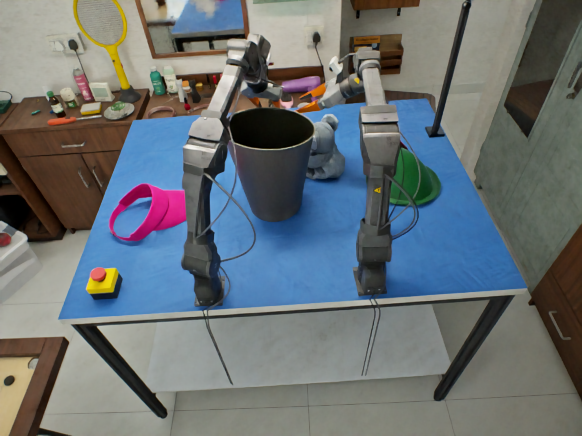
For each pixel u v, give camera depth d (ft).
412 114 5.339
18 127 6.360
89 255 4.010
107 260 3.952
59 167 6.939
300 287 3.606
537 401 5.583
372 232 3.132
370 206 3.033
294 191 3.885
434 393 5.664
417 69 10.609
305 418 5.635
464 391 5.744
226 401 5.859
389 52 9.895
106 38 5.986
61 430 5.707
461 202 4.194
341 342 5.570
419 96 8.523
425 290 3.505
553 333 5.872
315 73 6.773
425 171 4.230
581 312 5.249
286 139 4.033
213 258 3.248
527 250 6.569
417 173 4.145
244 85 3.711
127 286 3.726
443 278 3.577
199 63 6.658
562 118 5.518
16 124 6.426
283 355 5.494
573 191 5.382
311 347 5.548
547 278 5.959
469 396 5.693
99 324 3.678
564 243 5.627
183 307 3.538
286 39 6.391
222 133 2.919
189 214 3.066
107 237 4.162
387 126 2.882
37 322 6.948
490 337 6.270
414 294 3.485
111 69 6.700
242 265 3.811
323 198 4.358
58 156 6.763
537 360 5.975
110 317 3.531
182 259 3.289
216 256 3.294
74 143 6.573
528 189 6.447
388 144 2.847
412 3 8.657
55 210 7.722
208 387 5.256
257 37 3.310
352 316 5.831
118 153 6.744
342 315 5.852
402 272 3.647
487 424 5.429
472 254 3.735
